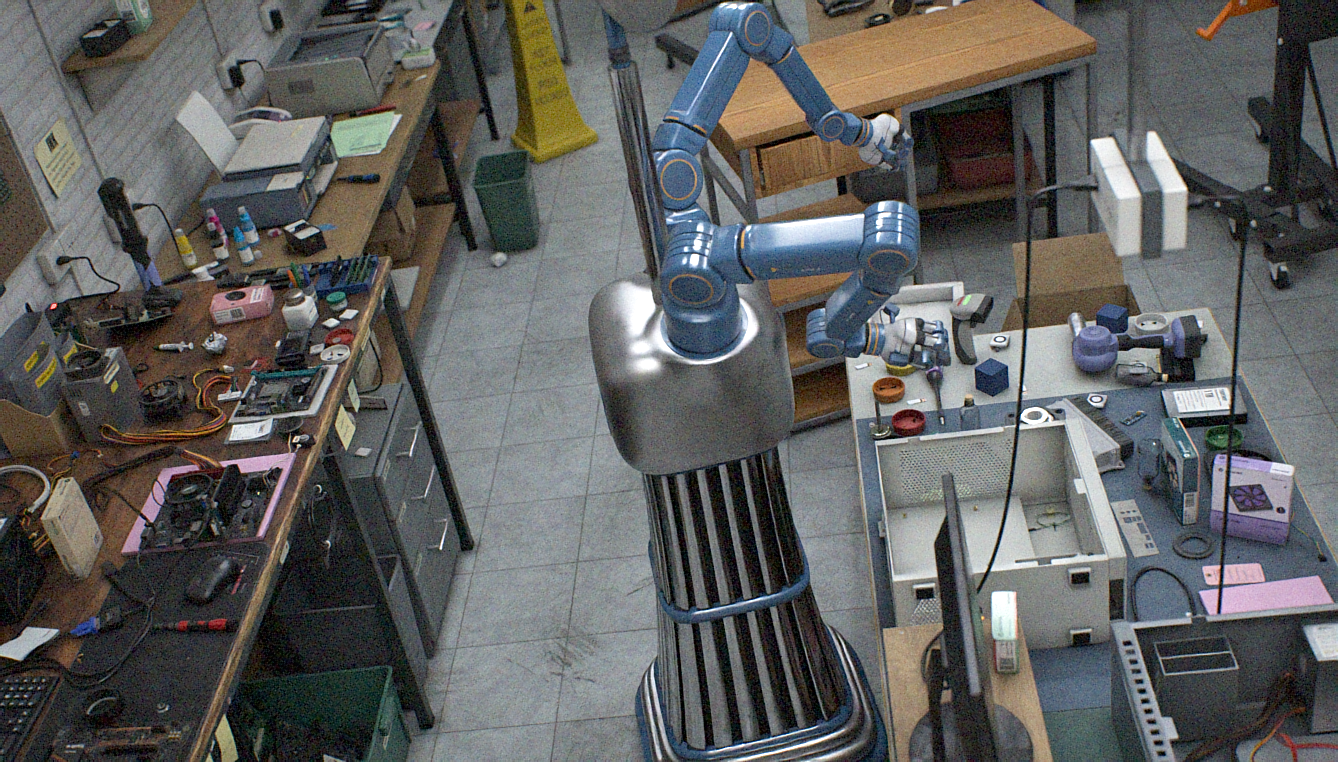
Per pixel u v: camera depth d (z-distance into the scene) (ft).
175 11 13.977
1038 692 7.992
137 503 9.994
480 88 21.517
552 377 16.297
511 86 23.643
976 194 16.746
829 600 12.639
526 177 18.500
